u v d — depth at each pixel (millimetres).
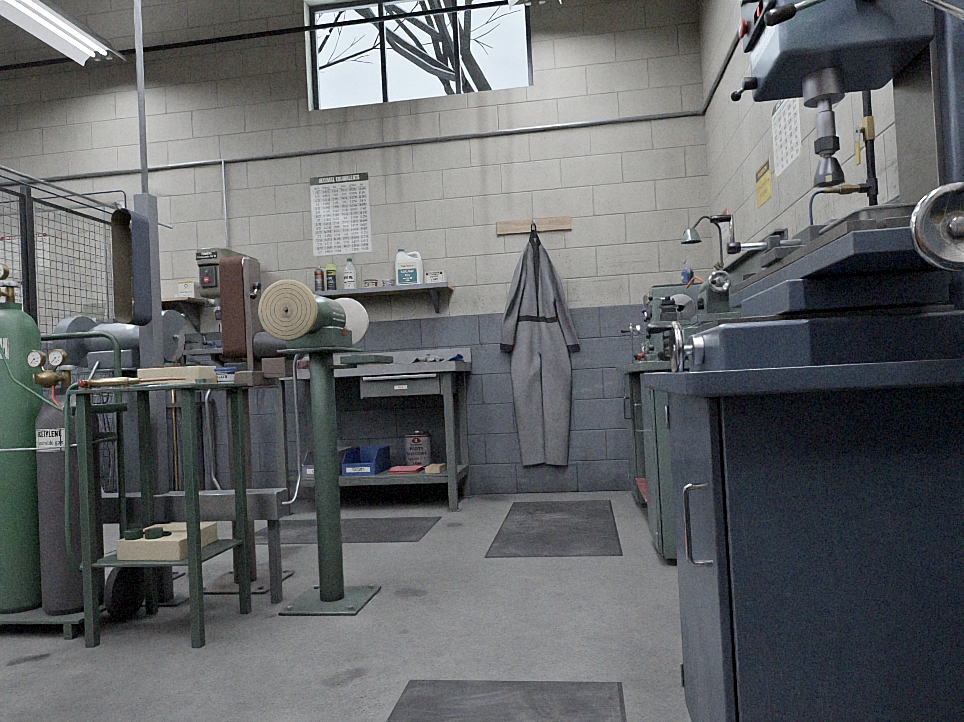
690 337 1280
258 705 1693
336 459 2483
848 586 982
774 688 995
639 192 4506
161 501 2532
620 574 2633
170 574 2592
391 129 4754
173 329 2825
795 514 994
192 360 4945
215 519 2501
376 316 4752
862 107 2062
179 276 4968
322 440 2453
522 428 4546
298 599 2489
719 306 2771
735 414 1008
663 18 4498
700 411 1094
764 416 1002
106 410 2380
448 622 2206
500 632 2096
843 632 982
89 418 2177
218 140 4939
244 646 2089
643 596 2363
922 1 1083
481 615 2256
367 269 4766
